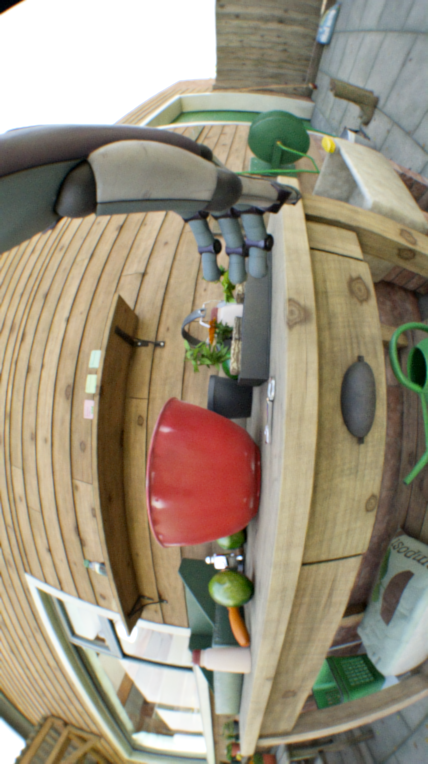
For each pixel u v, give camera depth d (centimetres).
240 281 17.0
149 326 86.9
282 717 15.8
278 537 21.0
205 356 36.9
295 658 20.4
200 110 176.0
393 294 95.8
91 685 50.9
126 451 80.5
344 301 28.5
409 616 30.2
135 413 82.3
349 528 24.6
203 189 6.1
